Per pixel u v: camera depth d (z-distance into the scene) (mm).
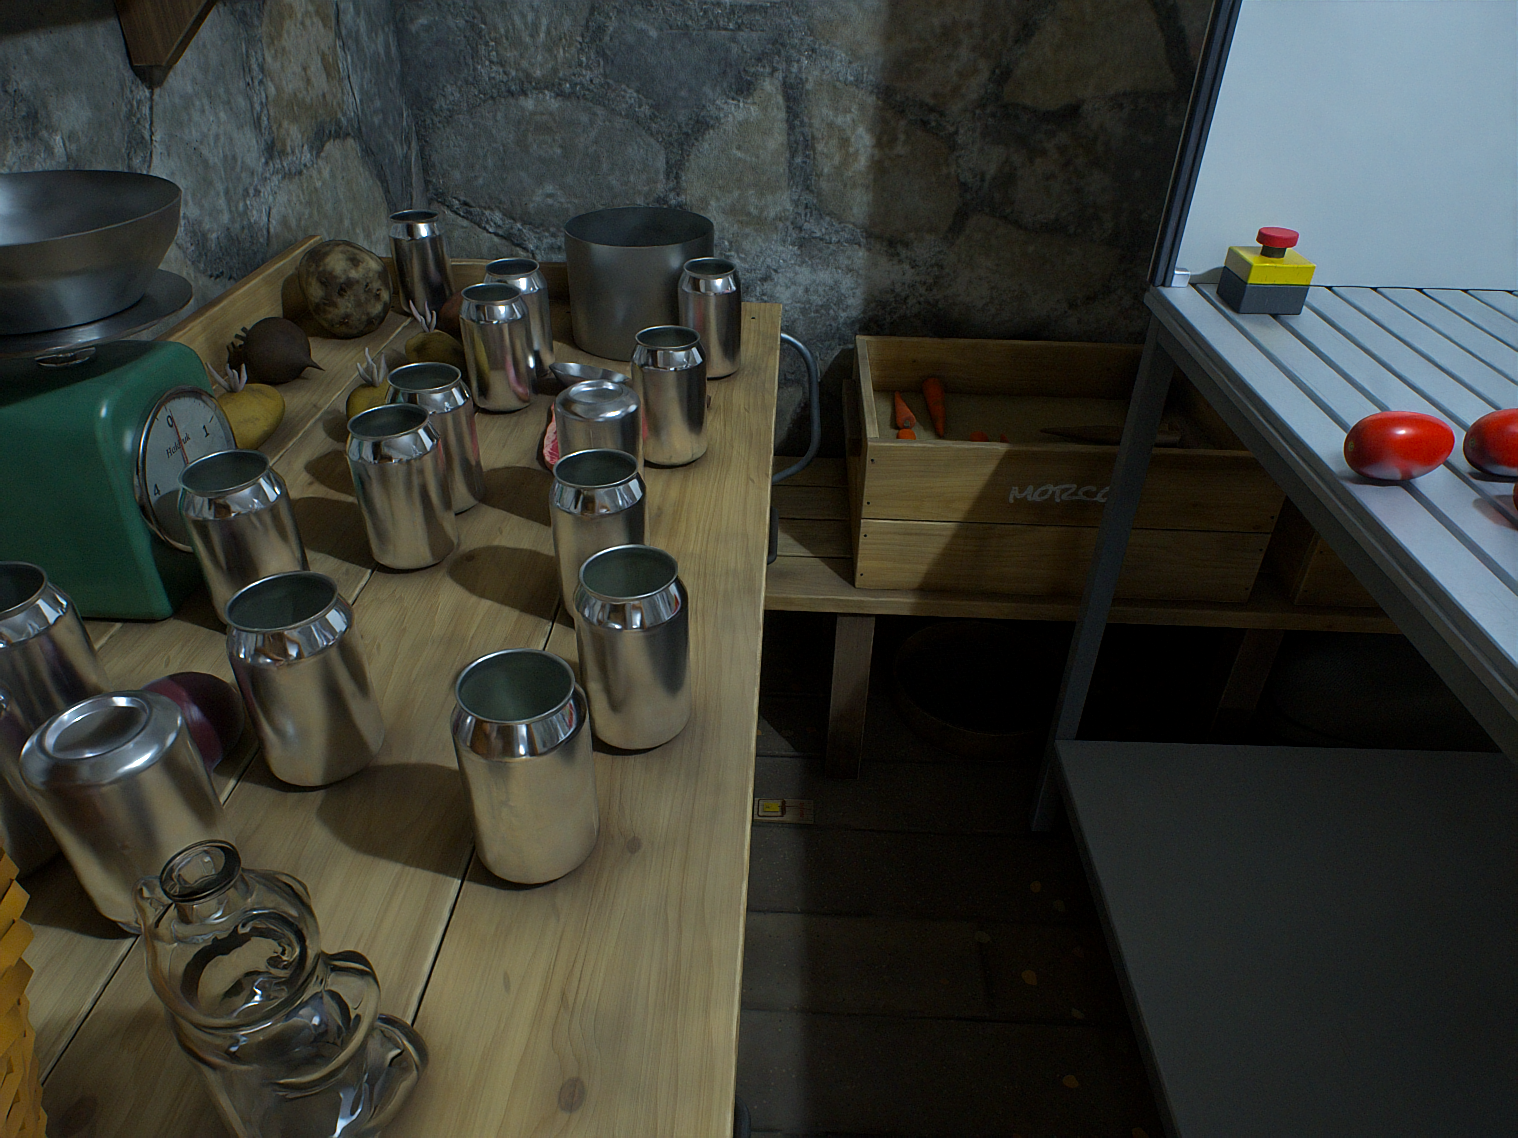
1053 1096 1288
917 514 1453
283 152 1208
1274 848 1343
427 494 721
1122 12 1482
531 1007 461
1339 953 1210
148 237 602
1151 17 1485
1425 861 1329
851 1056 1327
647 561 590
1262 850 1340
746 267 1721
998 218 1657
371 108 1451
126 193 685
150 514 659
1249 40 1018
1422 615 672
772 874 1574
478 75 1567
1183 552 1471
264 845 537
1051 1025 1370
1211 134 1069
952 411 1712
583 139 1610
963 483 1421
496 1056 441
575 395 765
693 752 601
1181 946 1214
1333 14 1004
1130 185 1615
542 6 1507
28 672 533
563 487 645
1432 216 1111
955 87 1545
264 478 648
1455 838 1363
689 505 845
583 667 573
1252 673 1574
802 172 1629
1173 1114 1048
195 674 566
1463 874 1312
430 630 695
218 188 1073
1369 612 1503
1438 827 1379
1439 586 647
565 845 502
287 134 1211
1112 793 1421
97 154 883
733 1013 460
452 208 1684
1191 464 1390
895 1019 1374
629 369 1086
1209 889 1285
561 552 669
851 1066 1316
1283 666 1755
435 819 554
